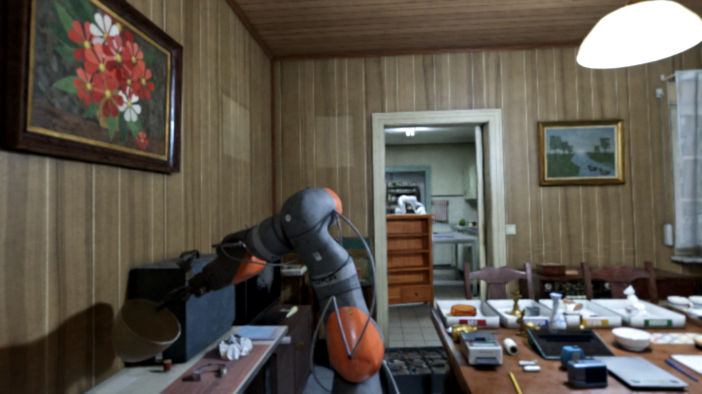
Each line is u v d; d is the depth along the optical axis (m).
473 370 1.270
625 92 3.297
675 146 3.285
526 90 3.354
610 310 1.783
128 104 1.472
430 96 3.409
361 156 3.435
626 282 2.256
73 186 1.215
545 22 2.938
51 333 1.123
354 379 1.031
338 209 1.157
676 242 3.265
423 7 2.677
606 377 1.145
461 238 5.549
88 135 1.273
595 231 3.279
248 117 2.864
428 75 3.416
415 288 4.881
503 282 2.304
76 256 1.221
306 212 1.056
